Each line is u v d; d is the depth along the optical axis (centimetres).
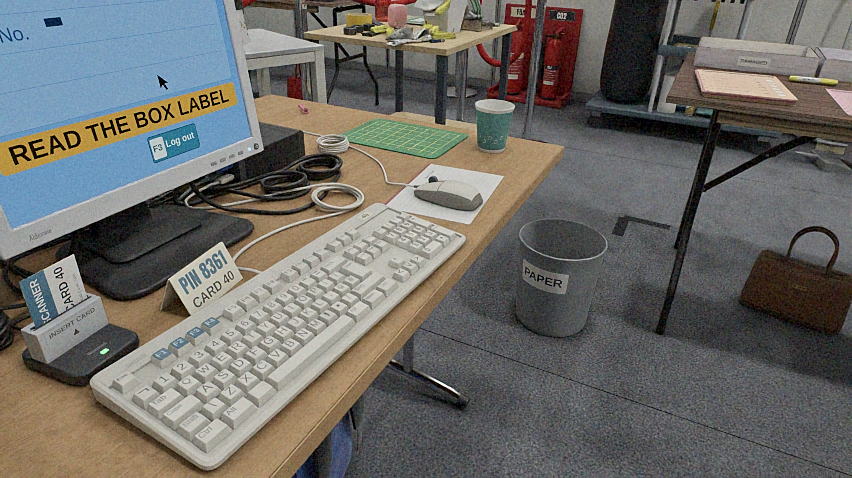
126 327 59.2
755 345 173.2
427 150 110.5
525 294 172.6
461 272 74.0
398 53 267.8
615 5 346.7
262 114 130.1
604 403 149.4
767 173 306.5
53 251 72.6
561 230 182.3
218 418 46.8
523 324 178.3
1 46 51.6
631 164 312.9
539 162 107.1
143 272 66.7
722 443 138.5
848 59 180.2
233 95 77.3
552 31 417.3
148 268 67.6
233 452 44.5
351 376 53.6
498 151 111.3
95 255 69.9
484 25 220.9
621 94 359.8
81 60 58.3
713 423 144.3
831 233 171.4
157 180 68.0
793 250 228.7
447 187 87.0
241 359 51.9
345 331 57.6
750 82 151.5
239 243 75.8
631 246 227.7
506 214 87.5
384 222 78.4
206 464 42.9
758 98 137.8
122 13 61.5
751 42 190.2
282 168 97.3
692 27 379.1
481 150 112.0
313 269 66.9
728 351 170.2
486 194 92.6
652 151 333.7
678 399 151.5
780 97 137.0
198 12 70.3
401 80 274.4
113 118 62.3
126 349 54.4
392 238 73.5
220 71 74.7
